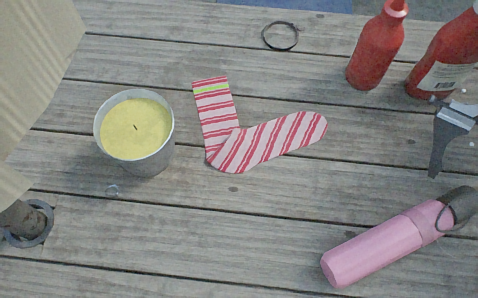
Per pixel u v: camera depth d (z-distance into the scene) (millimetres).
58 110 661
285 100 675
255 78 686
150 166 563
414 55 705
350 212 588
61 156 626
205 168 617
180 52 709
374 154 626
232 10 749
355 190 602
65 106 664
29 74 264
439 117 478
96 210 590
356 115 655
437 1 1733
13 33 244
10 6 238
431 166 510
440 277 550
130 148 547
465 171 615
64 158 625
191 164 620
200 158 624
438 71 597
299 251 565
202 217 586
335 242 570
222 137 636
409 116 654
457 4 1726
